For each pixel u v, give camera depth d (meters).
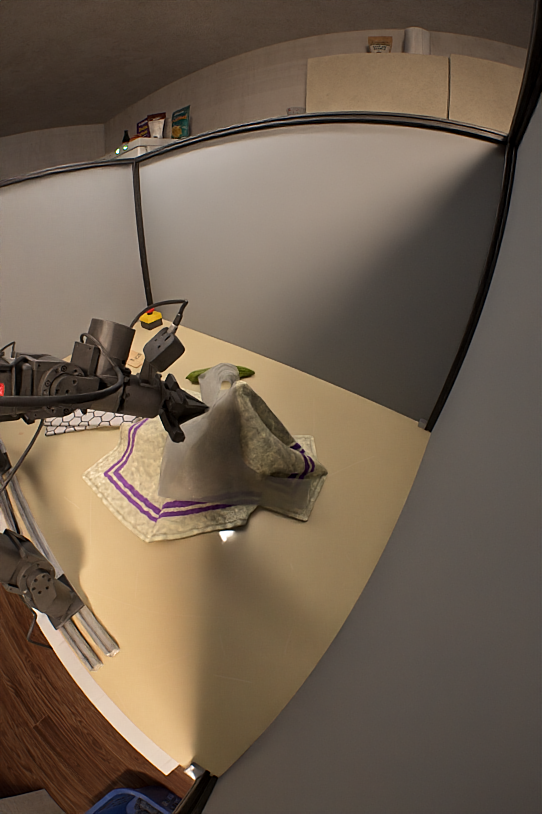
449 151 0.327
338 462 0.594
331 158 0.465
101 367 0.305
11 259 0.582
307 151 0.480
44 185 0.541
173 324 0.343
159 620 0.339
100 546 0.418
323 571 0.417
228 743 0.207
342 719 0.101
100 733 0.536
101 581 0.370
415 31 0.351
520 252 0.206
